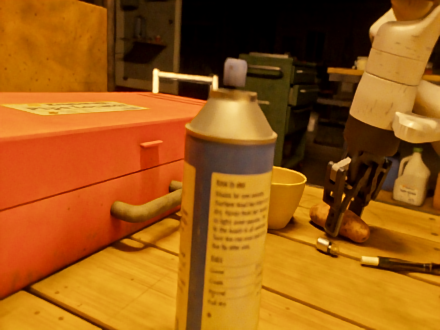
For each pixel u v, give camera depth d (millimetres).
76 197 411
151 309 366
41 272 393
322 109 7987
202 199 244
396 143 507
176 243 503
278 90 2851
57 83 878
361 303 415
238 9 15812
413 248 566
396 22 475
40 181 370
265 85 2893
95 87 982
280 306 391
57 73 874
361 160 522
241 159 234
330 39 12671
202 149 238
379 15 11917
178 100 790
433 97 751
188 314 264
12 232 354
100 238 458
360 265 499
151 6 4321
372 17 12012
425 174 2021
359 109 507
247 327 267
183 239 263
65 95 670
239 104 242
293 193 544
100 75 991
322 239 521
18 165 350
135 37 4210
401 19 575
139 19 4194
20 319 339
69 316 347
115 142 454
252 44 10444
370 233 603
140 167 497
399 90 478
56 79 874
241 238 247
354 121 514
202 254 250
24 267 373
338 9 12140
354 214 569
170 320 353
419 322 395
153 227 544
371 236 592
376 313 401
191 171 248
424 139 464
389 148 504
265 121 253
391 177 2258
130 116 520
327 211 583
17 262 365
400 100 481
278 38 13446
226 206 240
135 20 4209
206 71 9755
